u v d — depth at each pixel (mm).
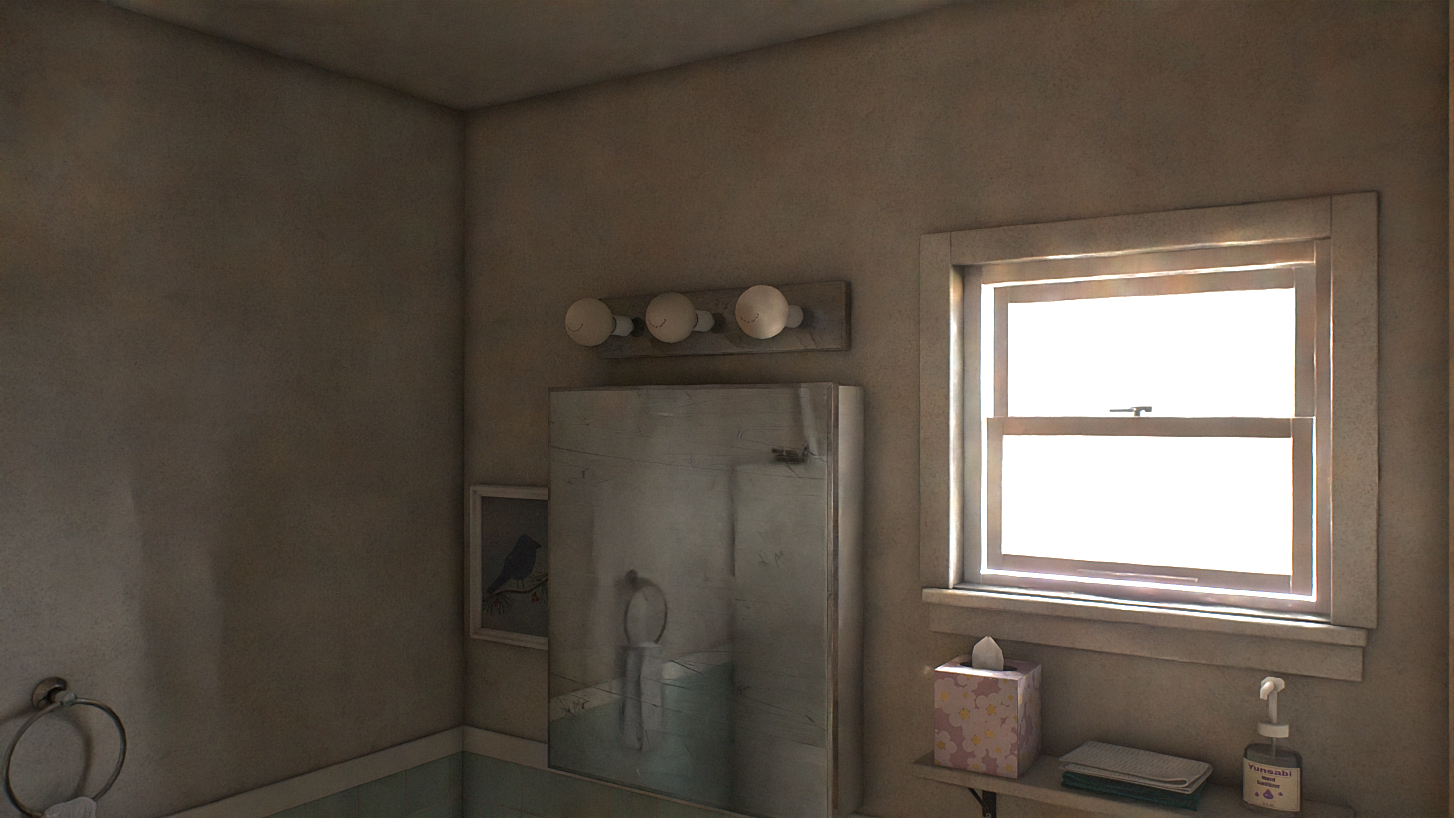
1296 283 1454
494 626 2133
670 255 1915
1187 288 1529
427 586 2121
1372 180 1329
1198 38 1439
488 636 2121
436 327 2139
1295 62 1376
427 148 2121
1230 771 1416
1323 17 1359
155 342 1681
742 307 1622
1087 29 1518
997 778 1446
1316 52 1363
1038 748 1527
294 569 1881
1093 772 1384
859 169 1712
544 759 2063
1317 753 1361
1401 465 1312
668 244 1917
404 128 2075
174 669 1706
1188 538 1511
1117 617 1467
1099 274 1558
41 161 1547
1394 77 1317
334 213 1947
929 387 1634
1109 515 1569
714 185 1864
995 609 1562
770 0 1607
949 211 1630
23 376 1528
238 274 1795
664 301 1710
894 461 1678
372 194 2014
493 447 2154
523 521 2091
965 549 1668
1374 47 1328
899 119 1675
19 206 1523
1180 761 1414
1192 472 1508
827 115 1744
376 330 2022
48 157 1554
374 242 2018
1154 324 1561
